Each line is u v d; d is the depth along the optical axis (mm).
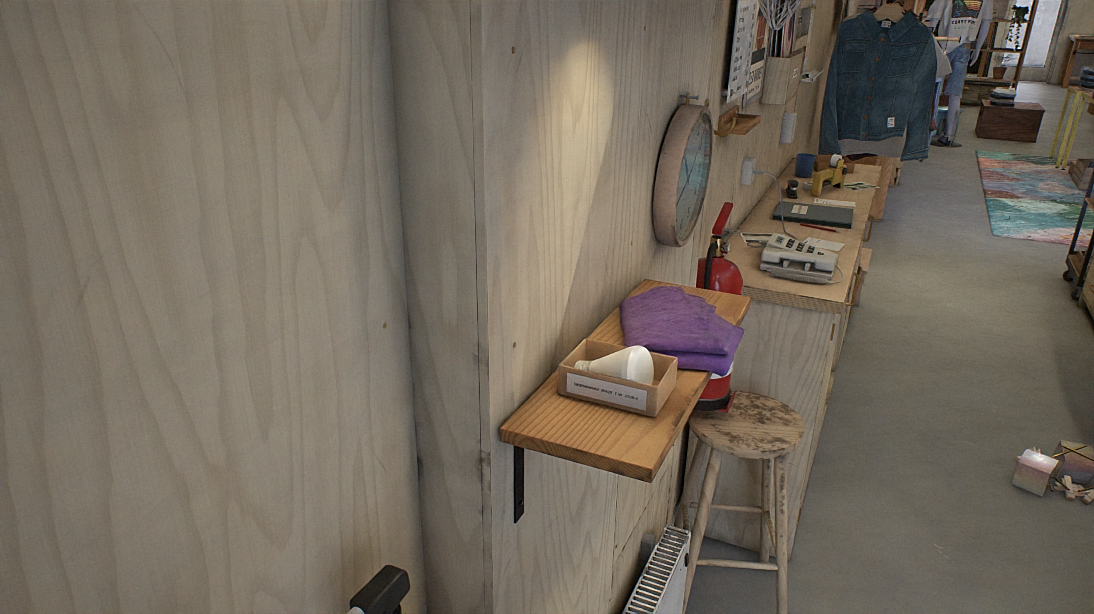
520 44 757
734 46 1980
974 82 11230
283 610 738
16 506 477
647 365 910
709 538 2512
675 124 1262
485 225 759
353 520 820
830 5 3970
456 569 961
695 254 1651
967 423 3189
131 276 521
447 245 787
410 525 934
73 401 499
